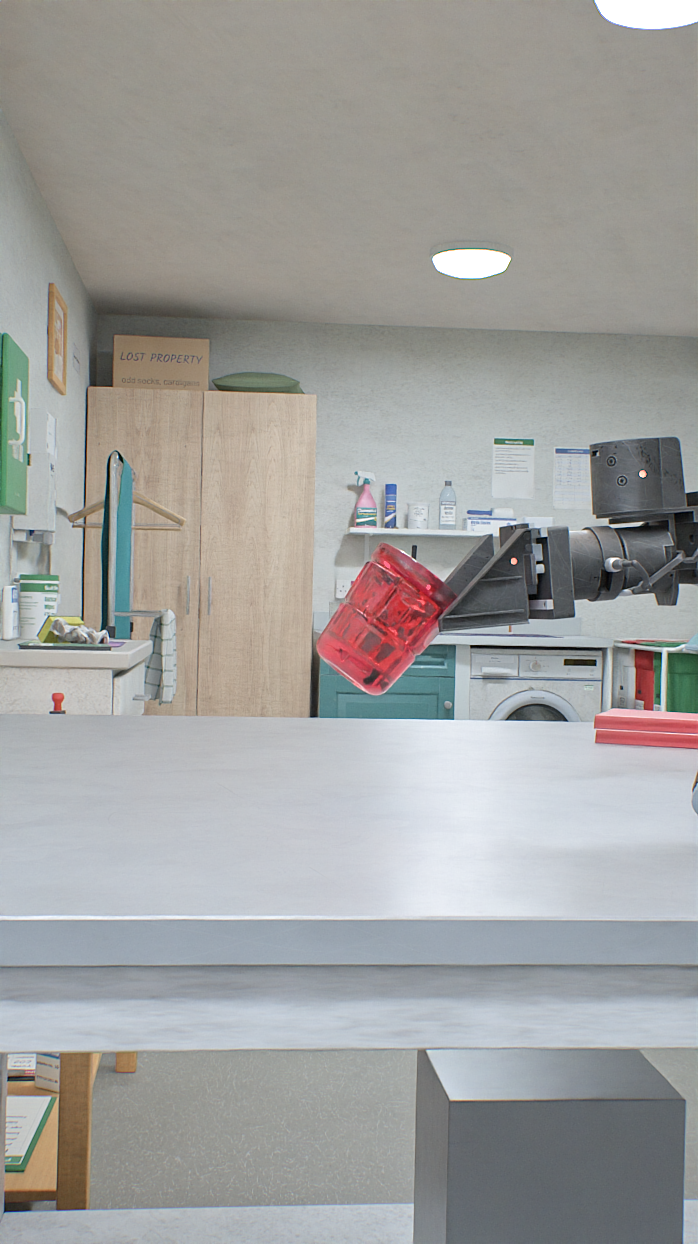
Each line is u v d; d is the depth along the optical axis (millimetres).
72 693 3349
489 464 6973
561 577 1119
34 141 4257
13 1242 1812
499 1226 1522
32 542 4659
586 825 1038
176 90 3801
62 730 1677
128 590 4932
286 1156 2719
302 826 1003
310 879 813
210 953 713
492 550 1194
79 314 6024
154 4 3260
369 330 6915
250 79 3708
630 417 7025
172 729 1720
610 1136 1532
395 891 784
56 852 881
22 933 704
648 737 1646
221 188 4688
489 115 3937
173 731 1695
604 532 1161
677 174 4434
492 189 4630
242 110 3942
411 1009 734
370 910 735
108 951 709
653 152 4226
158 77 3711
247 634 6391
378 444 6927
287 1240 1832
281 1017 727
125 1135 2808
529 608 1155
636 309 6432
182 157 4372
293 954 717
